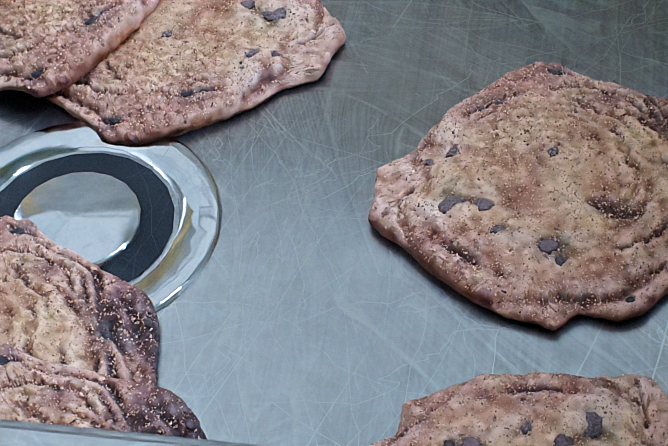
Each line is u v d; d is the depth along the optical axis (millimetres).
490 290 436
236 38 511
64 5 511
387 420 419
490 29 522
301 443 416
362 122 496
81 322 440
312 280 454
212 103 495
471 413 408
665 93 496
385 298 448
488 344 434
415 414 414
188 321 447
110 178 483
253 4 523
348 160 485
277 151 490
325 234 465
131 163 490
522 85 489
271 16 519
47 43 503
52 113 508
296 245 463
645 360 427
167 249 465
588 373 426
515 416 406
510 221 450
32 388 409
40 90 498
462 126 479
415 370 430
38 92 499
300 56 509
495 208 454
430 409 416
